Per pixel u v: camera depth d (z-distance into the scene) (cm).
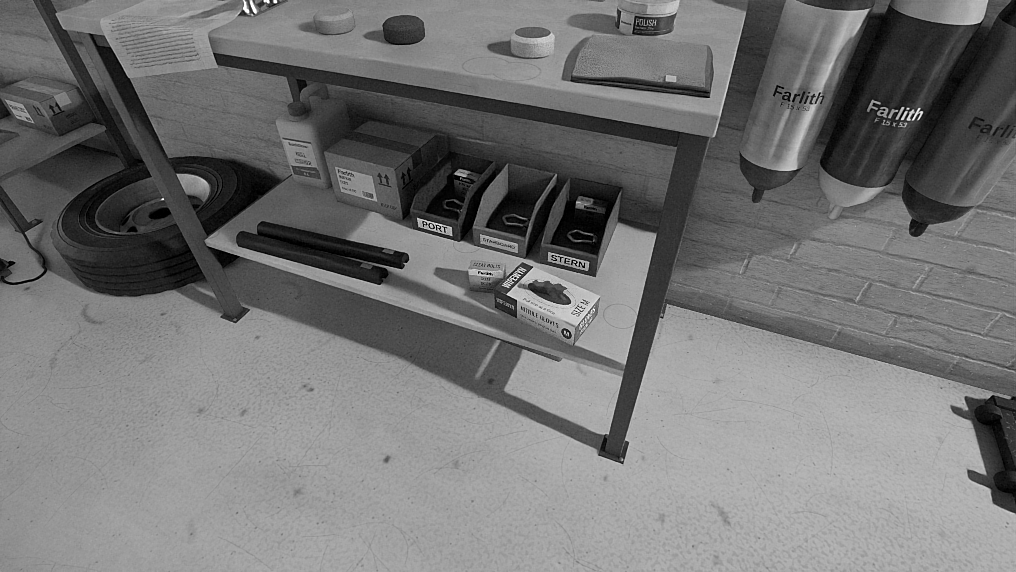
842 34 92.8
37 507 118.2
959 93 95.9
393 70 79.4
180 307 166.5
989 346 134.9
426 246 141.4
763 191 122.4
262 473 125.0
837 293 142.7
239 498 120.4
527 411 138.0
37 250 187.0
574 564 110.0
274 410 138.1
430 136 152.3
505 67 76.8
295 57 85.0
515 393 142.2
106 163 234.5
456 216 150.9
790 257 141.4
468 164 154.6
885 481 123.0
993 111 90.9
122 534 114.0
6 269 175.8
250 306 166.8
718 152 130.7
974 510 117.5
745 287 153.2
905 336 142.8
